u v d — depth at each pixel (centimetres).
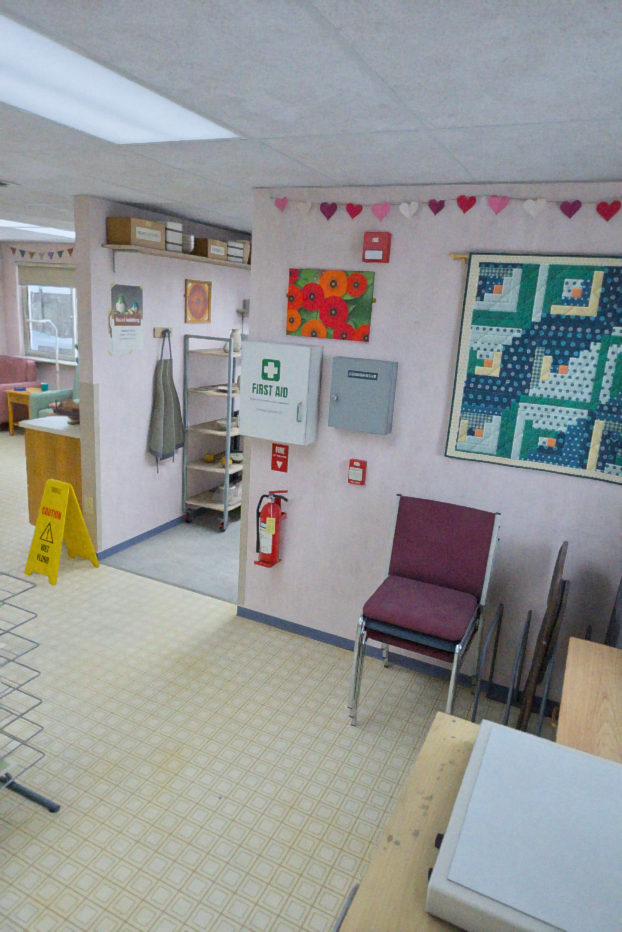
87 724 262.6
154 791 229.6
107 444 410.7
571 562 273.6
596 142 188.7
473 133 188.0
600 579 269.8
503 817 110.5
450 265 270.3
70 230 586.6
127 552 439.3
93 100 181.9
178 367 465.5
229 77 154.5
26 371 793.5
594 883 98.7
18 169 295.9
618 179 234.4
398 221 276.1
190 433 493.7
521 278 257.0
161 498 473.6
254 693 290.9
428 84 150.3
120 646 322.1
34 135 227.3
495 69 138.4
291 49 135.0
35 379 805.8
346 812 225.9
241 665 312.5
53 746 248.7
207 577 408.5
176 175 284.5
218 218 426.2
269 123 191.9
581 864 102.0
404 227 275.5
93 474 405.8
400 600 259.0
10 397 742.6
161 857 202.8
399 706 288.5
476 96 156.2
